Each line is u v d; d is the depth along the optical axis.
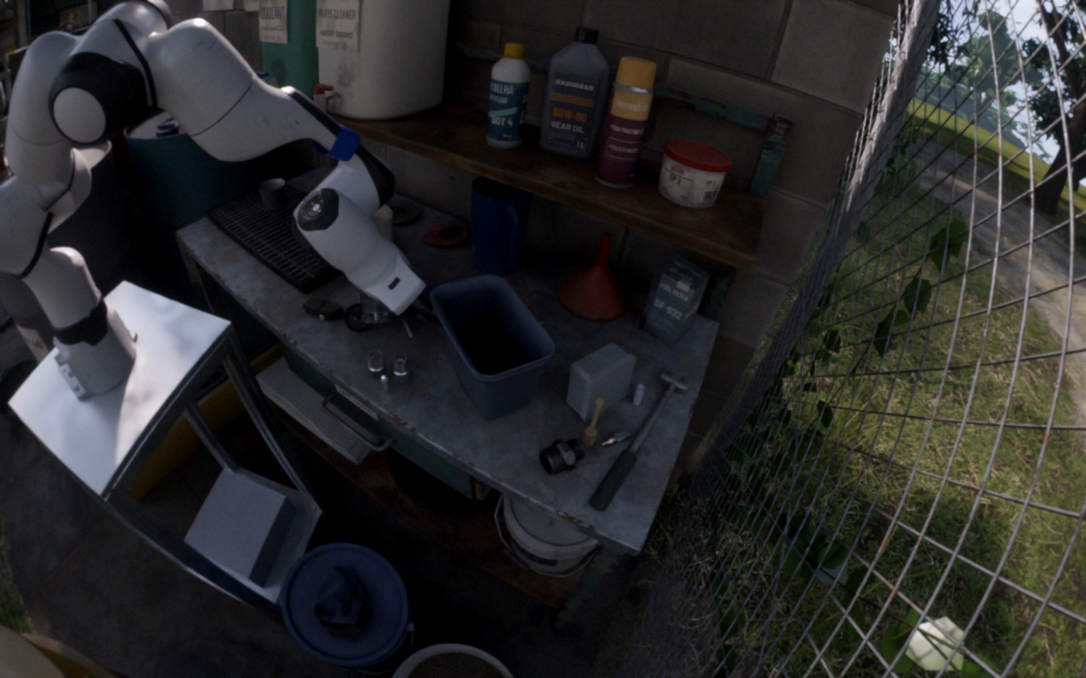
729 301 0.998
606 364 0.658
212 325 0.621
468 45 0.913
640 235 1.018
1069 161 0.204
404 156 1.216
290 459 0.859
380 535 1.114
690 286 0.785
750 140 0.821
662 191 0.707
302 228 0.490
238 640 0.656
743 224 0.673
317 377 0.718
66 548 0.517
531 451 0.607
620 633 0.994
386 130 0.771
